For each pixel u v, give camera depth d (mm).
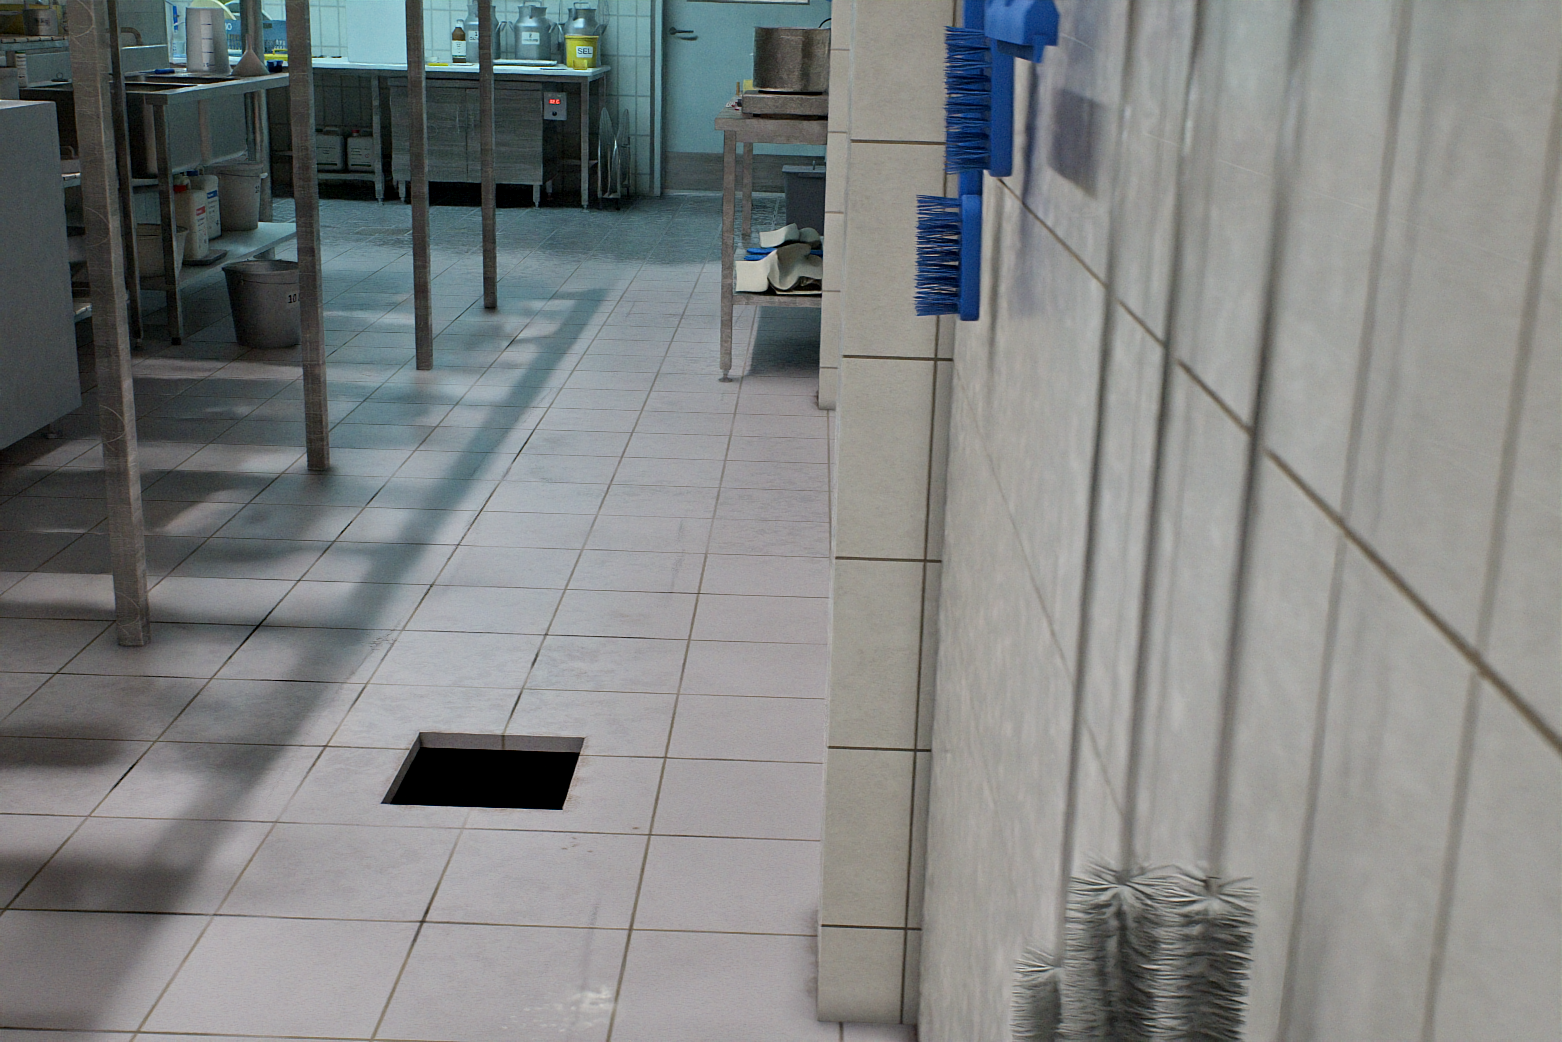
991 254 1696
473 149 10773
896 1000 2342
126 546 3542
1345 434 568
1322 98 607
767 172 11880
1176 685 808
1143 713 711
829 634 2391
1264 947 645
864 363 2110
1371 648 536
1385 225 536
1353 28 575
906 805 2265
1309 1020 588
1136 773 718
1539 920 411
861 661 2213
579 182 11772
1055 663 1188
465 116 10720
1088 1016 734
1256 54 700
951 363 2107
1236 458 710
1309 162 620
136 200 7756
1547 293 417
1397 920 506
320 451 4911
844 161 5612
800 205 9153
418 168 6061
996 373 1616
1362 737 542
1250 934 581
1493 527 445
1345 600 563
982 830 1610
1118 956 730
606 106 11634
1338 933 559
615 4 11457
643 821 2902
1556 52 417
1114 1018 749
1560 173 412
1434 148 496
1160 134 888
